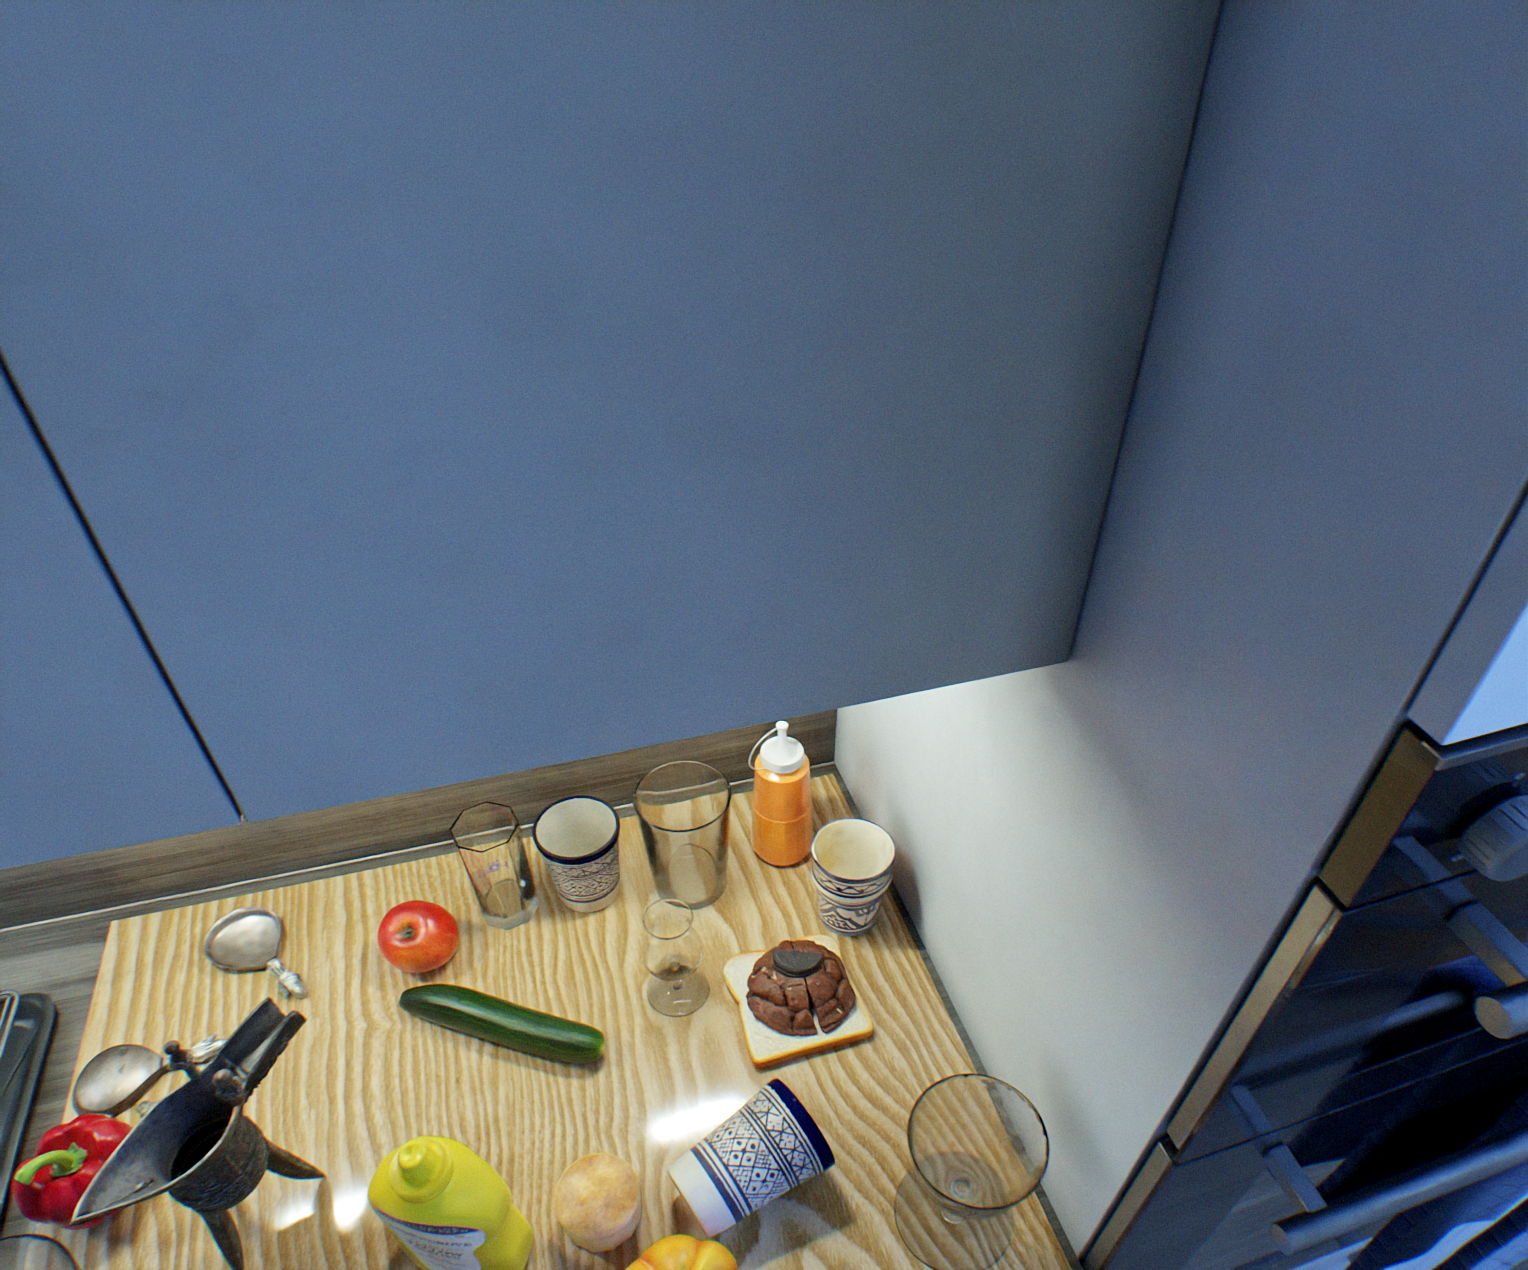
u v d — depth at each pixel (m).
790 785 0.969
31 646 0.401
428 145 0.330
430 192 0.340
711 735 1.088
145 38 0.290
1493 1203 0.894
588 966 0.952
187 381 0.355
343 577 0.423
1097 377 0.469
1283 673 0.418
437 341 0.372
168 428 0.363
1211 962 0.507
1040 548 0.528
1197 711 0.482
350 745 0.480
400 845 1.061
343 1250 0.747
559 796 1.081
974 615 0.546
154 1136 0.671
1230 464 0.426
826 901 0.951
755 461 0.445
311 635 0.436
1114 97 0.386
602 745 0.528
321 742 0.474
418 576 0.433
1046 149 0.392
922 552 0.506
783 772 0.963
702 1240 0.715
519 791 1.060
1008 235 0.411
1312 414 0.376
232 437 0.372
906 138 0.374
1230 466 0.426
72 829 0.464
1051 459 0.492
